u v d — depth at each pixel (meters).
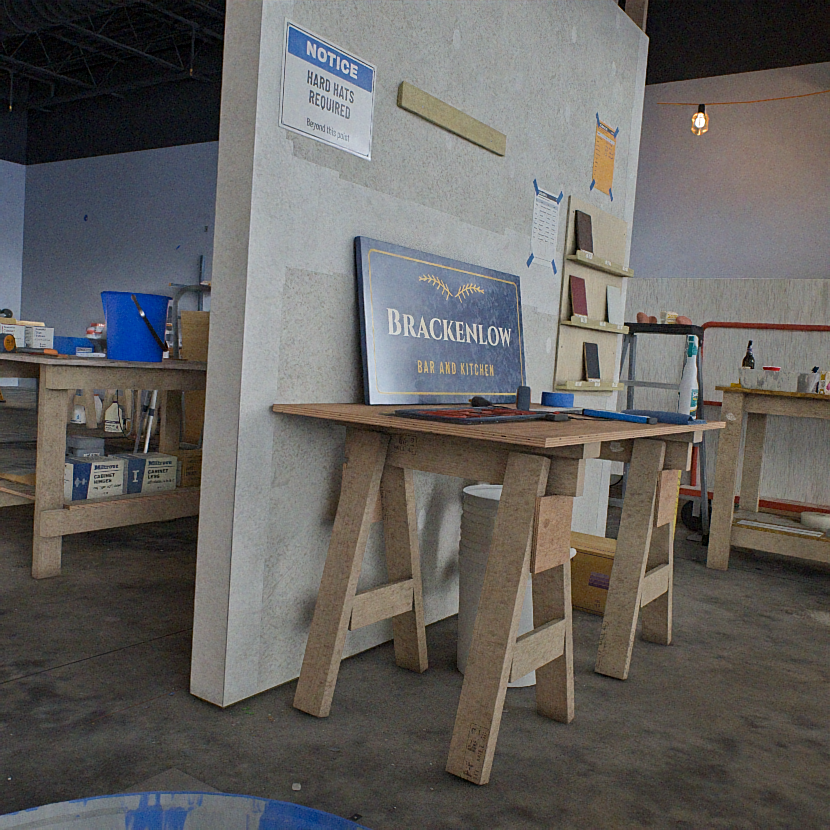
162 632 2.543
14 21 7.513
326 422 2.233
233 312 1.974
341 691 2.198
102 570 3.162
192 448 4.678
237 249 1.963
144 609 2.745
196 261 10.359
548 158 3.131
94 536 3.682
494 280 2.822
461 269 2.648
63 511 3.009
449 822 1.614
